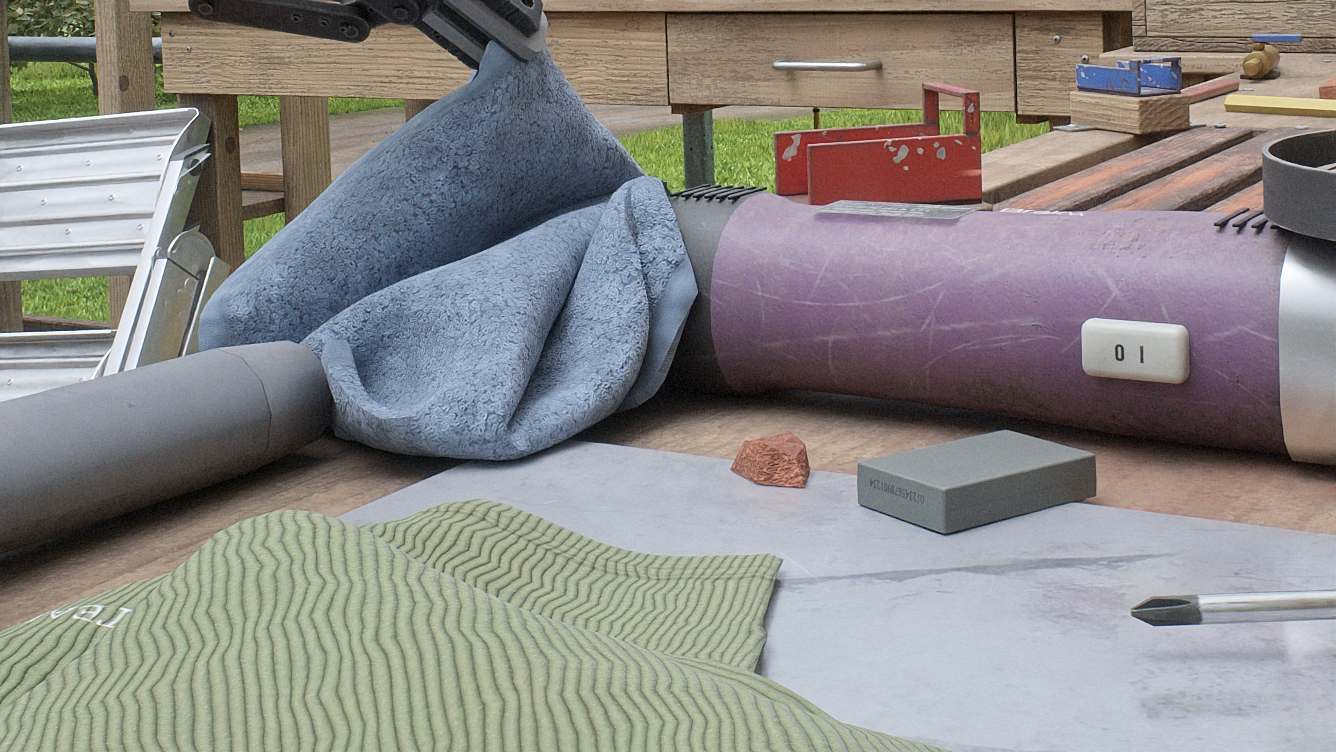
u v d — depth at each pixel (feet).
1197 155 4.032
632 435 2.043
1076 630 1.437
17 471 1.656
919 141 2.998
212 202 8.992
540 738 1.018
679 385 2.172
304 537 1.191
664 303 2.093
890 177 2.989
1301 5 6.114
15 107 129.660
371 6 2.181
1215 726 1.267
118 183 8.783
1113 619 1.456
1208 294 1.843
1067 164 3.960
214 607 1.130
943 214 2.060
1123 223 1.947
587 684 1.052
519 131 2.232
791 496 1.778
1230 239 1.873
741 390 2.142
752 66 7.501
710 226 2.129
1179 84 4.353
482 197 2.219
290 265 2.204
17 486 1.651
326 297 2.189
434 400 1.899
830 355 2.049
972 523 1.669
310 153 10.887
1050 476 1.719
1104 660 1.380
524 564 1.506
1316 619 1.366
